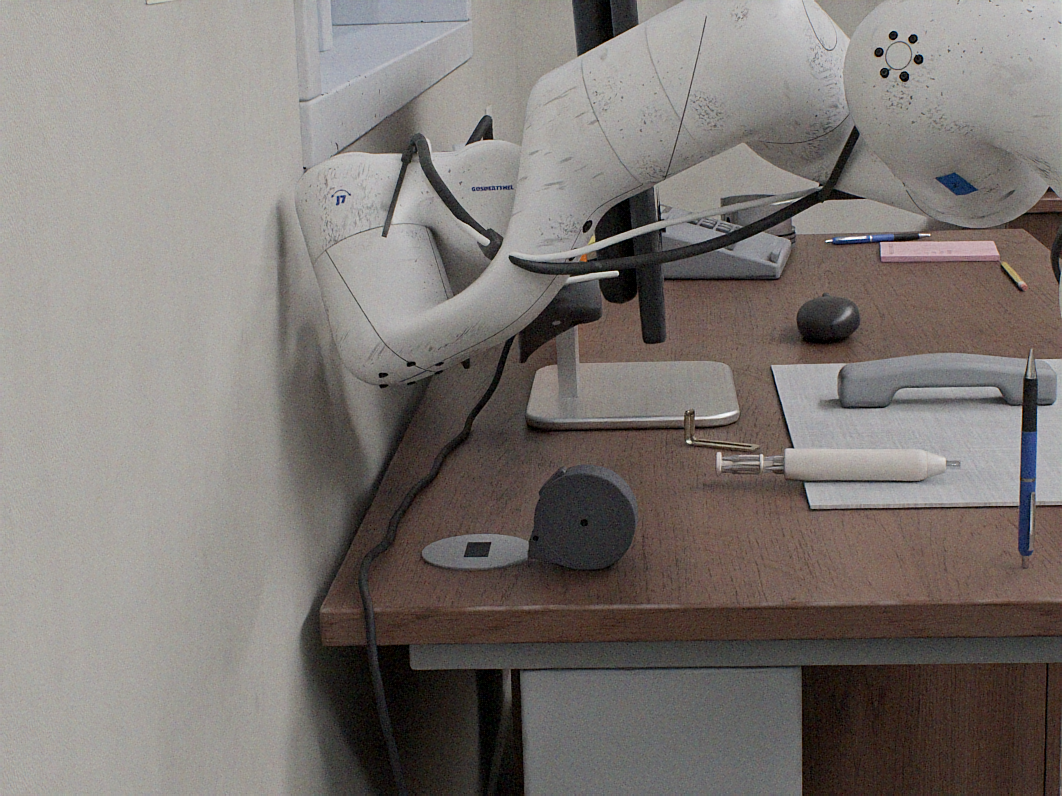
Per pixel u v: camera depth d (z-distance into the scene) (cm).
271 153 118.9
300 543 125.8
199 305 99.3
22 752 70.6
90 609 79.3
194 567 97.1
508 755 273.5
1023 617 121.0
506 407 174.6
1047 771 237.5
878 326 203.9
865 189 114.5
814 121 111.2
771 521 138.4
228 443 105.4
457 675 219.8
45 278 74.4
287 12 125.1
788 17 106.5
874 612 121.5
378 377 117.0
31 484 72.2
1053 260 92.5
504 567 130.4
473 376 187.4
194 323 98.2
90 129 80.7
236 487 107.1
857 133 112.6
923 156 101.6
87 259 79.9
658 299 146.4
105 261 82.5
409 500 145.0
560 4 336.2
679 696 127.7
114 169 84.2
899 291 222.8
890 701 236.6
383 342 114.6
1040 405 166.9
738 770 128.6
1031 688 235.2
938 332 199.9
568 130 110.5
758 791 128.8
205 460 99.9
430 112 204.5
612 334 204.6
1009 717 236.1
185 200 96.8
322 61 170.9
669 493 146.2
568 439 162.8
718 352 194.1
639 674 127.5
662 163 111.0
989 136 99.2
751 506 142.2
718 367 182.4
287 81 124.6
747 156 340.1
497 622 123.1
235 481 106.9
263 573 113.9
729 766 128.5
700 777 128.8
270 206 118.2
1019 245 251.1
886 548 131.6
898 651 125.6
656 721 128.2
